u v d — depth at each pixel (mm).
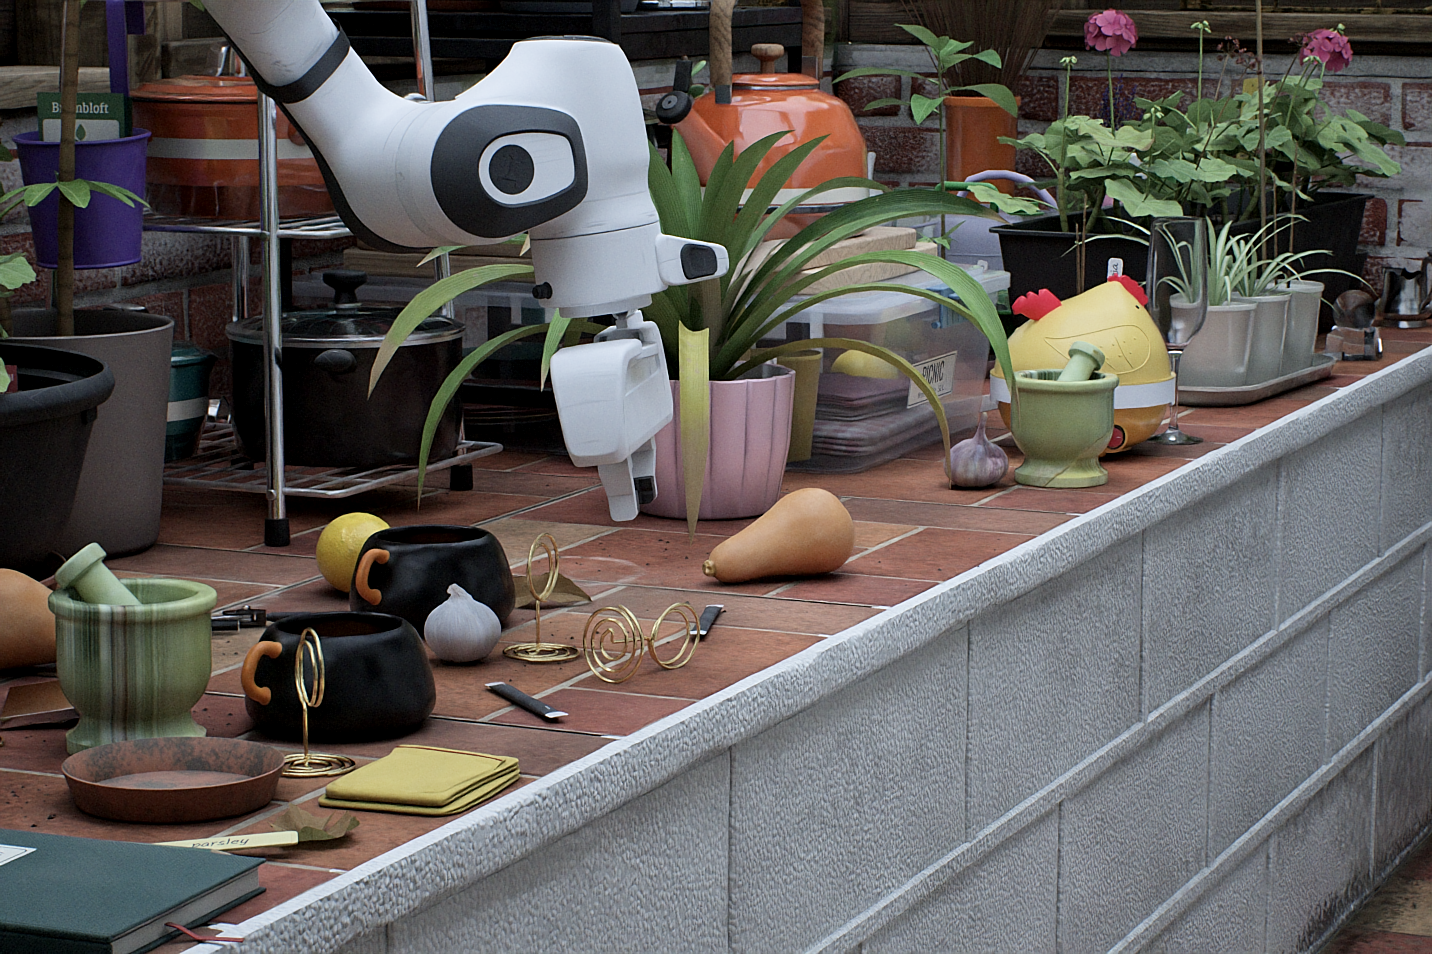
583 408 2265
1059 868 2959
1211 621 3348
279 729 2115
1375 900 4019
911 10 4787
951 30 4496
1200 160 3767
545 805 2013
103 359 2668
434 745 2106
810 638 2427
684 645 2335
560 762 2065
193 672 2064
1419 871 4138
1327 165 4082
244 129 2819
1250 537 3459
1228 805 3451
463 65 3814
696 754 2207
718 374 2932
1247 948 3556
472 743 2112
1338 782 3879
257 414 2893
